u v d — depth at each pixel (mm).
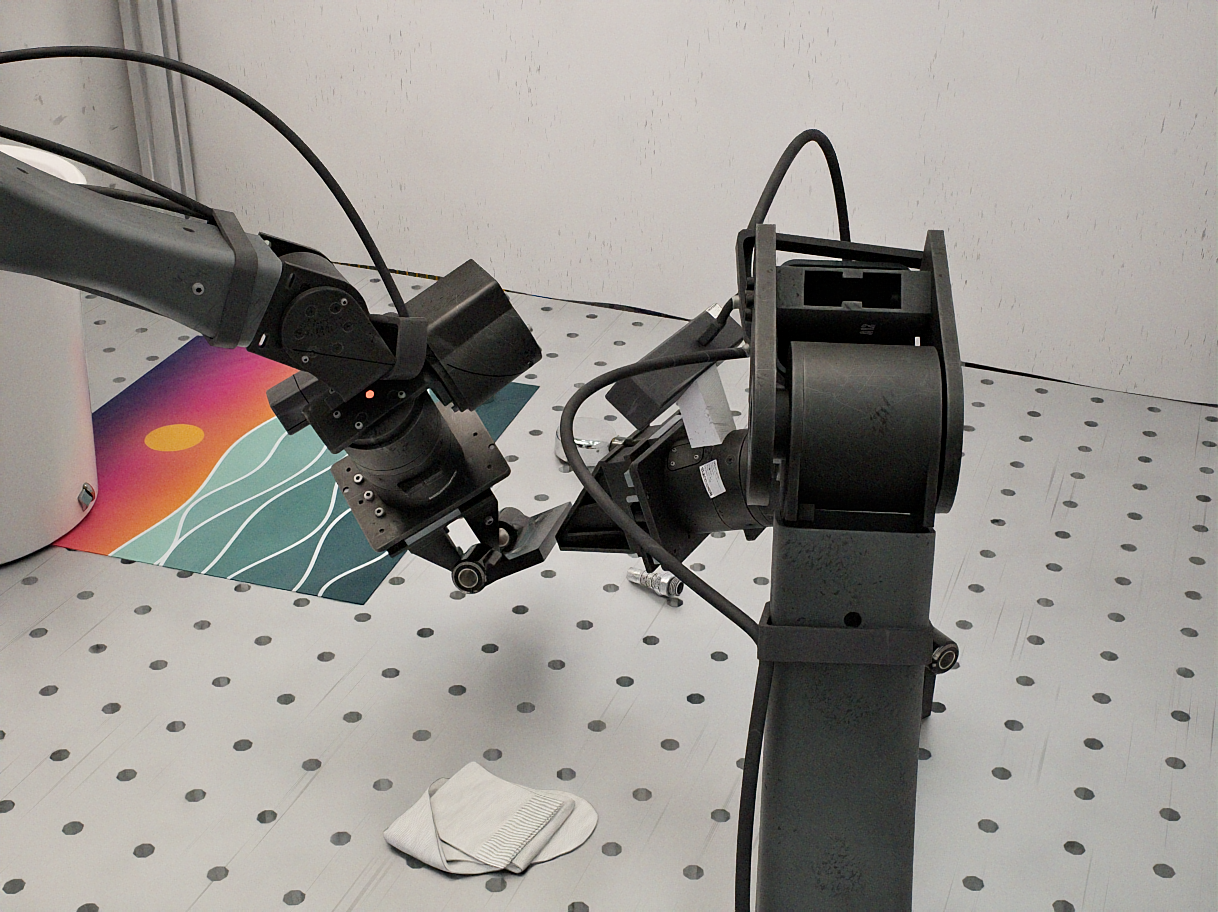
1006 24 1366
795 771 602
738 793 964
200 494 1281
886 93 1427
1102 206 1400
